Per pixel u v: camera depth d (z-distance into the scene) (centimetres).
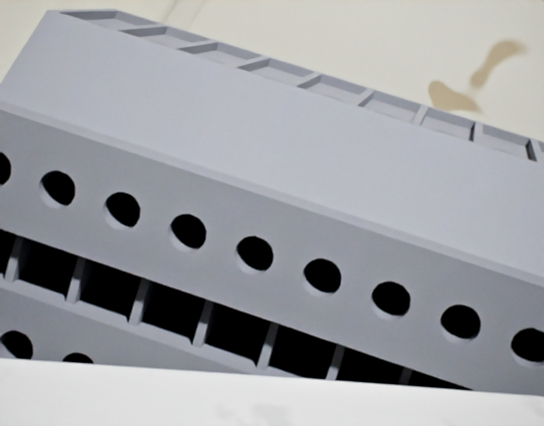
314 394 5.9
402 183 11.2
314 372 11.4
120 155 10.8
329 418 5.4
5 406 5.3
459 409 5.8
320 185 11.1
